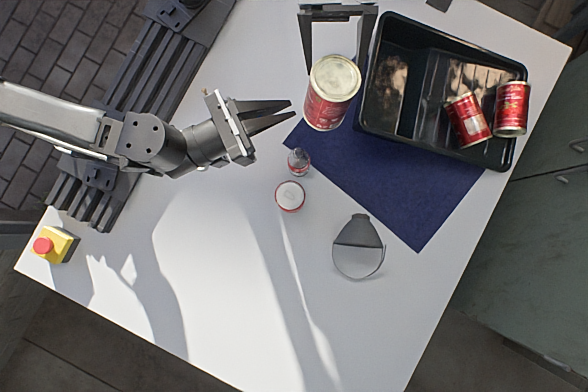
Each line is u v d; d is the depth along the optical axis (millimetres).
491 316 954
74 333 1706
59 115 492
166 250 910
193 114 927
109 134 513
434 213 910
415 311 902
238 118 499
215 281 906
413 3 942
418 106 895
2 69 1773
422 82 899
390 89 916
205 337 899
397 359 896
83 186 877
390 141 906
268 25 939
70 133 498
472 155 906
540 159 1114
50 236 858
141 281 906
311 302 903
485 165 882
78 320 1709
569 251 805
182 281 906
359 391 892
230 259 909
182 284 905
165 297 904
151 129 447
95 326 1708
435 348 1702
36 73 1771
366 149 919
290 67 933
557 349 705
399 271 907
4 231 1261
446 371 1697
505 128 851
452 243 910
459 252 909
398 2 942
